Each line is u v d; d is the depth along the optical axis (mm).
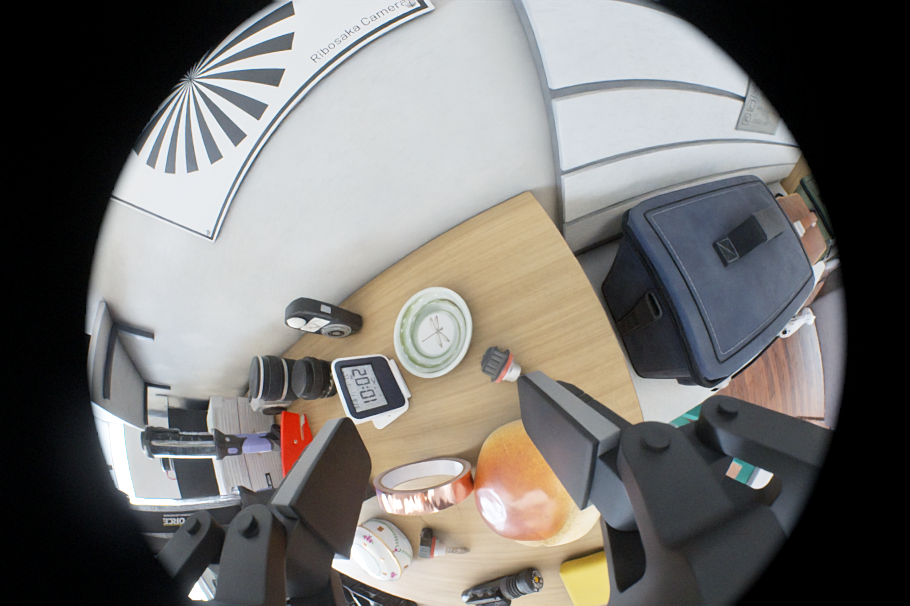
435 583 181
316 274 256
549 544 137
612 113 113
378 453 250
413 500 127
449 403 224
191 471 263
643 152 160
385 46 56
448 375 230
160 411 336
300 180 134
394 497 129
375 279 304
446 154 168
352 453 53
